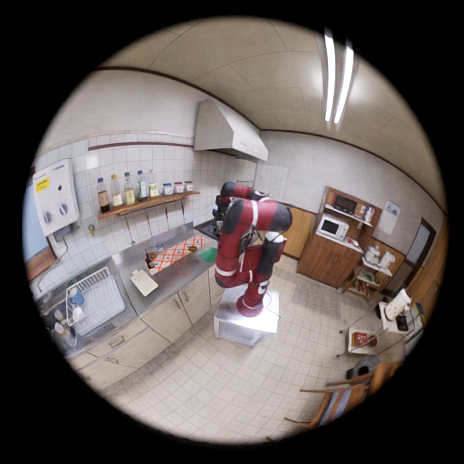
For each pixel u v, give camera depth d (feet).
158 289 2.091
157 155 2.468
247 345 3.105
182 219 4.059
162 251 3.111
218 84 2.024
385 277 3.813
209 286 3.474
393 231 3.195
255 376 2.030
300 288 5.588
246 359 2.618
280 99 2.505
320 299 4.836
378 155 2.662
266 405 0.958
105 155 1.340
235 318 2.274
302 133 4.849
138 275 2.080
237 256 1.552
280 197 7.072
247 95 2.619
